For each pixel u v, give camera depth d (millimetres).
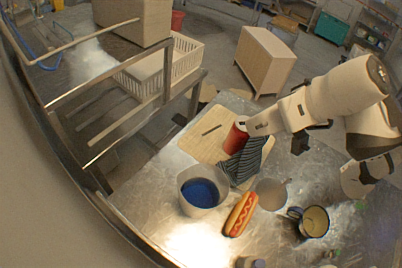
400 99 2863
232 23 4042
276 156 638
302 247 375
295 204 492
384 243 296
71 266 97
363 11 3752
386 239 305
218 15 4339
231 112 784
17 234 67
